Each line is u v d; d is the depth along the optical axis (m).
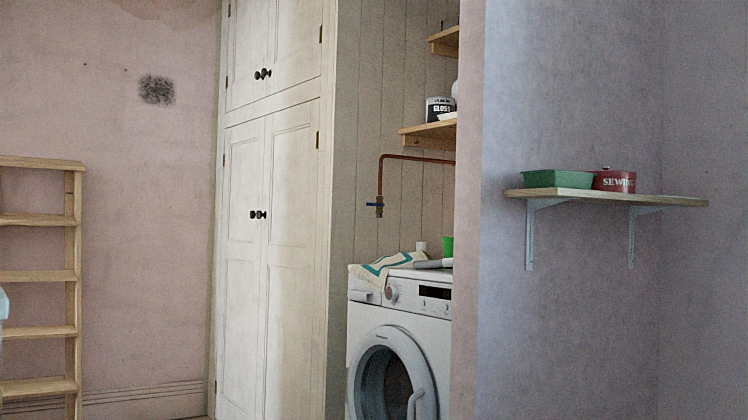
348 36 2.395
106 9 3.164
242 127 3.144
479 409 1.625
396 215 2.504
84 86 3.109
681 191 1.971
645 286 1.981
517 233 1.697
